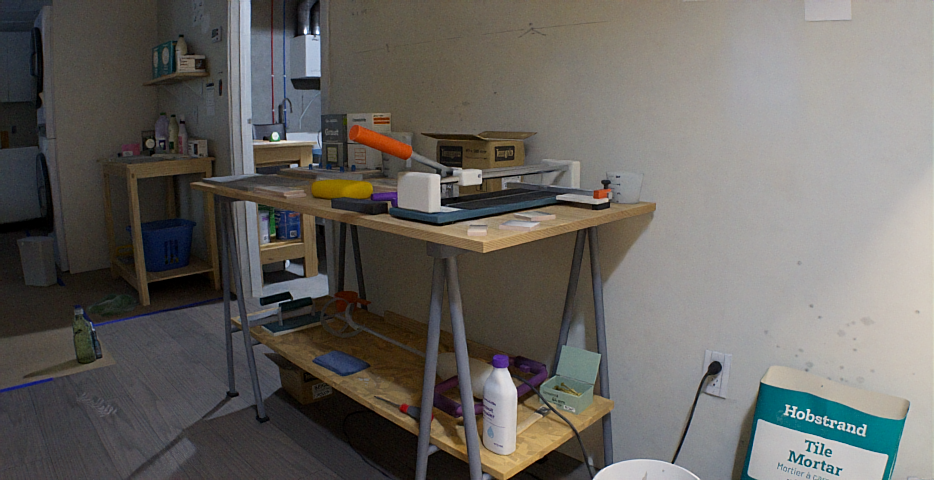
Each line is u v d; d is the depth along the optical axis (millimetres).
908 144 991
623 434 1572
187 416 1894
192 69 3192
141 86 3875
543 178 1485
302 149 3561
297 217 3691
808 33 1099
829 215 1126
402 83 2020
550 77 1587
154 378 2171
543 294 1711
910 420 1033
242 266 3219
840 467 1032
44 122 3538
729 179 1278
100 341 2507
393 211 1175
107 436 1708
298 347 1797
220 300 3206
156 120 3998
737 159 1258
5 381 2002
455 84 1843
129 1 3698
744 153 1244
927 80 945
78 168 3625
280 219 3632
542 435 1293
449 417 1380
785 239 1202
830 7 1054
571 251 1621
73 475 1469
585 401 1405
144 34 3824
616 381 1569
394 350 1791
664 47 1341
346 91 2261
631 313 1510
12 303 2978
